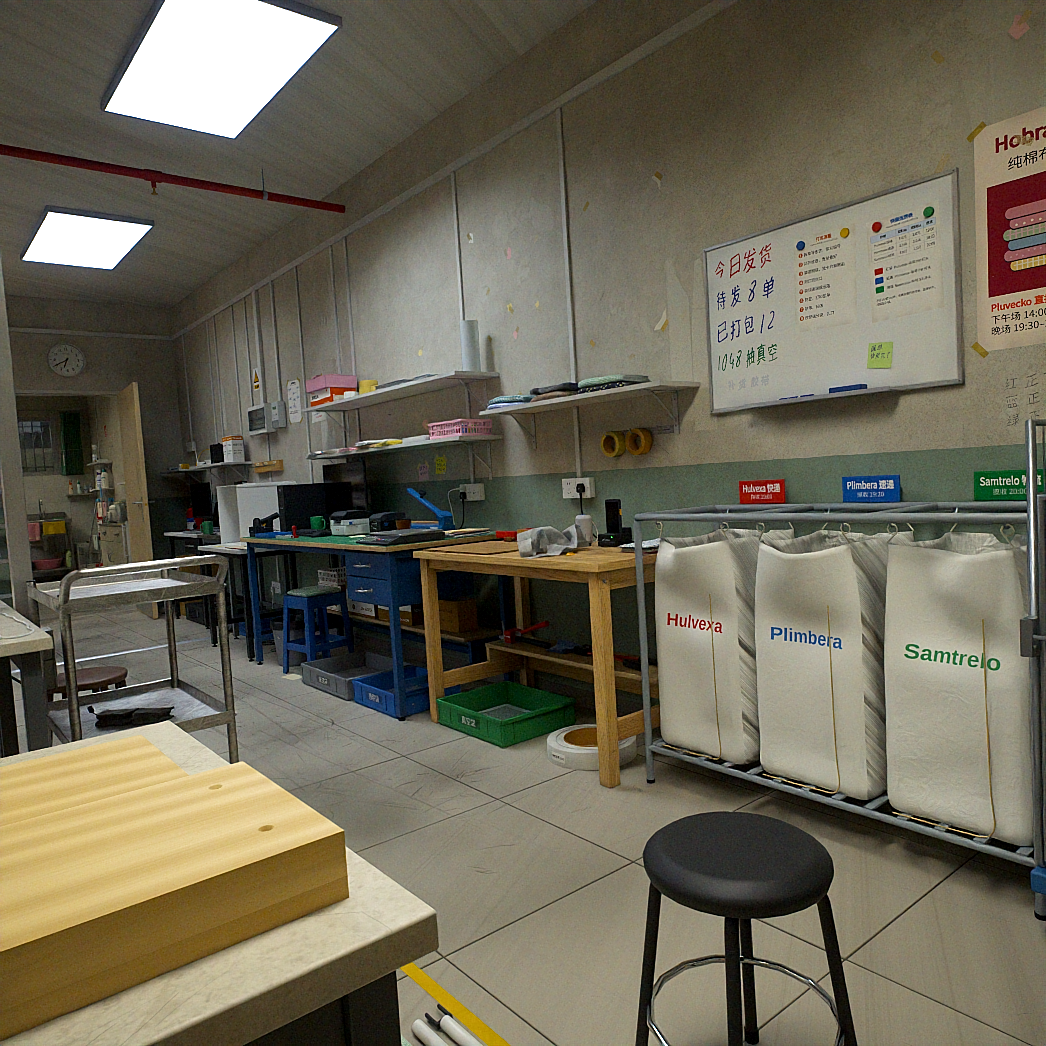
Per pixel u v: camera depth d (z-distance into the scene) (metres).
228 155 4.392
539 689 3.503
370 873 0.589
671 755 2.575
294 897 0.532
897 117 2.301
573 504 3.517
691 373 2.953
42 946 0.441
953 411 2.250
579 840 2.282
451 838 2.344
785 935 1.766
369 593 3.653
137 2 2.992
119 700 2.348
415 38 3.349
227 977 0.473
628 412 3.215
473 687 4.027
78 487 11.050
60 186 4.678
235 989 0.461
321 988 0.482
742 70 2.680
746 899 1.120
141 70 3.402
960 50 2.158
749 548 2.497
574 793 2.619
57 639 6.221
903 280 2.314
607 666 2.624
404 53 3.460
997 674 1.822
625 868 2.107
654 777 2.713
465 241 3.972
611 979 1.649
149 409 7.723
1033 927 1.738
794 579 2.155
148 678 4.676
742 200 2.722
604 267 3.250
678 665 2.581
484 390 3.945
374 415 4.839
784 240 2.599
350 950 0.495
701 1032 1.479
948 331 2.230
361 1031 0.524
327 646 4.485
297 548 4.255
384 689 3.980
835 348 2.494
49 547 10.938
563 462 3.544
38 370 7.142
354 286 4.897
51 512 10.949
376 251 4.655
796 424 2.635
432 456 4.374
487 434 3.858
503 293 3.773
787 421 2.660
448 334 4.155
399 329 4.530
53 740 3.561
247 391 6.426
